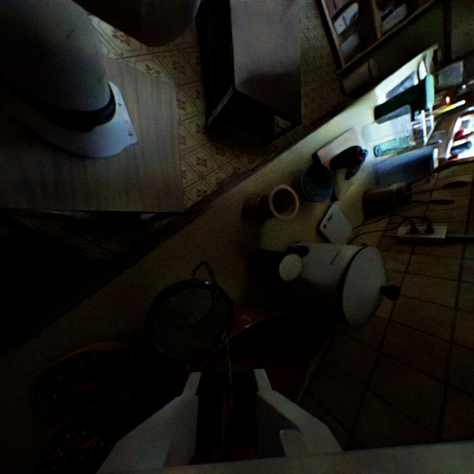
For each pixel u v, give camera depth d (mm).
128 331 275
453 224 598
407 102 733
